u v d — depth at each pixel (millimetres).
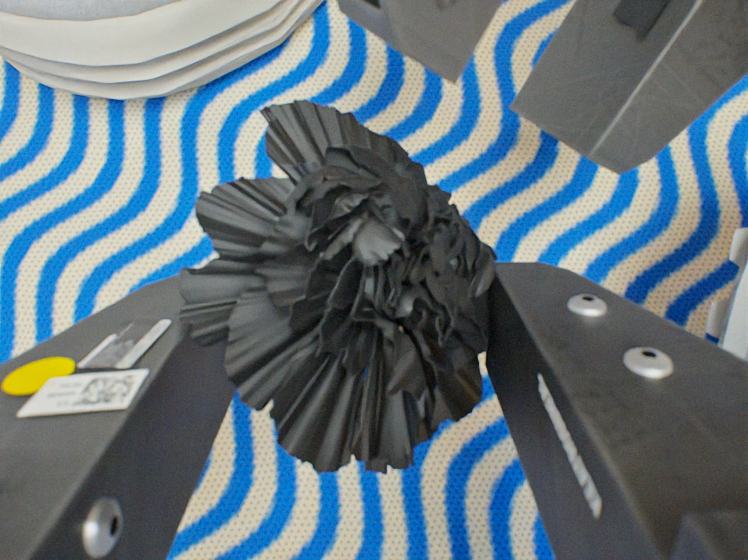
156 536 70
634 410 62
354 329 93
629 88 85
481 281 101
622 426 59
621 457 54
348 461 97
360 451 95
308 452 90
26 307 179
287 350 94
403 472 169
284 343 91
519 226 184
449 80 71
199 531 166
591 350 75
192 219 185
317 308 92
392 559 164
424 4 63
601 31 92
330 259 86
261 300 90
